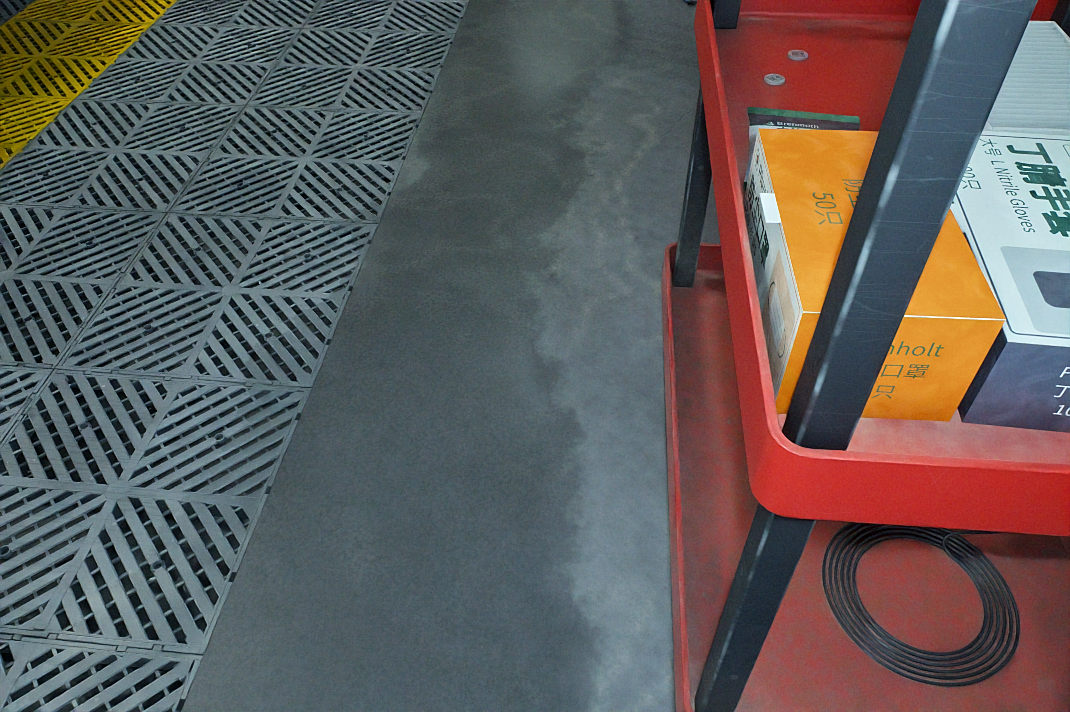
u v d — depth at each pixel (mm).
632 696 847
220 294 1315
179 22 2086
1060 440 469
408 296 1304
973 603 791
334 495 1032
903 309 352
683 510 872
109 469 1067
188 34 2027
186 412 1136
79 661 913
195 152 1627
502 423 1113
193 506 1024
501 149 1617
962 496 416
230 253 1399
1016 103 704
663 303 1094
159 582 949
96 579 986
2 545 1022
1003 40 266
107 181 1557
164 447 1092
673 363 962
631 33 1991
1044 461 458
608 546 974
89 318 1278
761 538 492
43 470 1068
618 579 943
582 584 939
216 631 904
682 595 750
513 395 1149
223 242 1414
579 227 1429
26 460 1080
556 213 1460
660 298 1292
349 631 902
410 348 1220
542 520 1001
